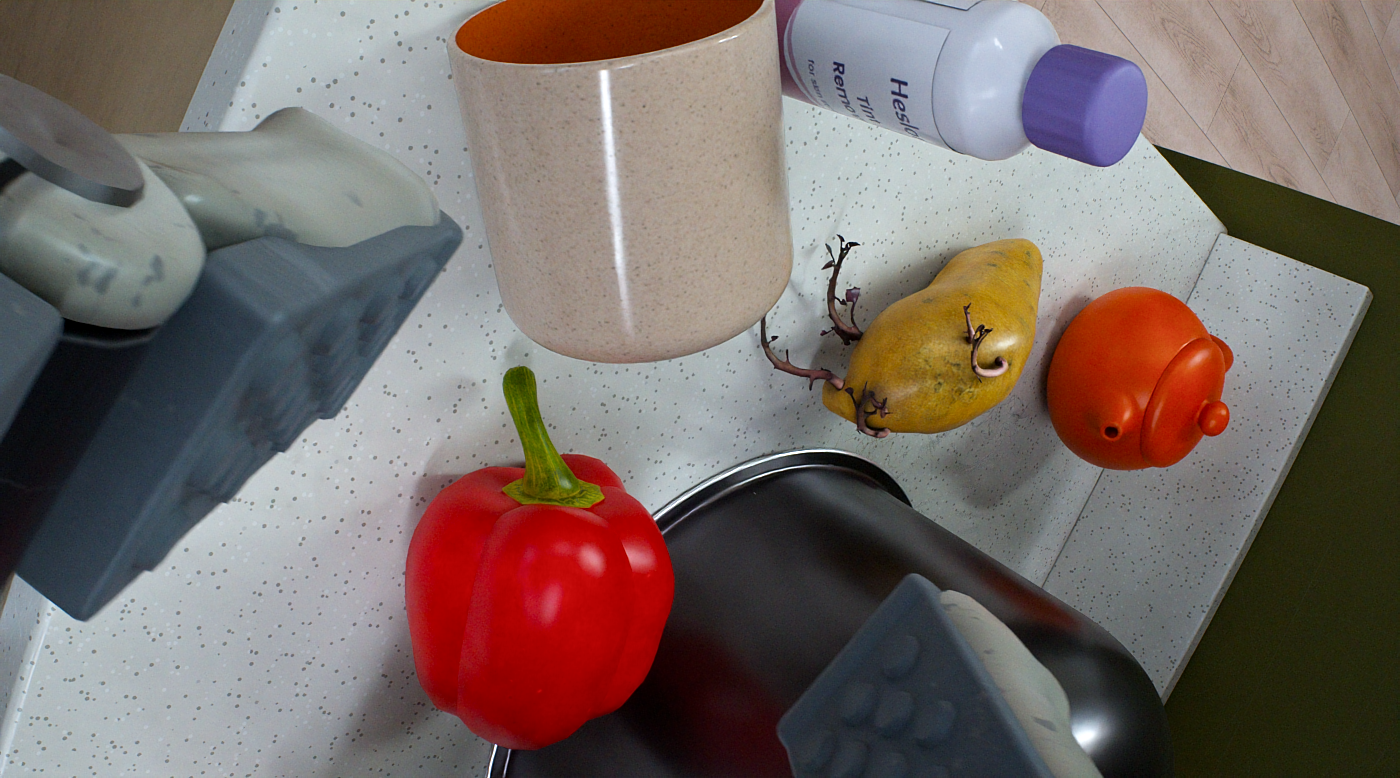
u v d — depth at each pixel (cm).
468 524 31.1
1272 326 58.0
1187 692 58.2
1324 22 252.6
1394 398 54.5
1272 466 56.4
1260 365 58.0
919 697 6.9
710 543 40.6
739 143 26.4
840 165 40.3
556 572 29.5
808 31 32.0
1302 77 255.0
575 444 37.6
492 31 29.4
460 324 33.0
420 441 33.7
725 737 35.2
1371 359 55.7
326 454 31.8
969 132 28.9
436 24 29.0
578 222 26.3
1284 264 58.3
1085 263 53.3
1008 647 7.1
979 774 5.9
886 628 7.7
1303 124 264.3
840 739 7.3
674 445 40.5
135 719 30.9
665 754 36.0
